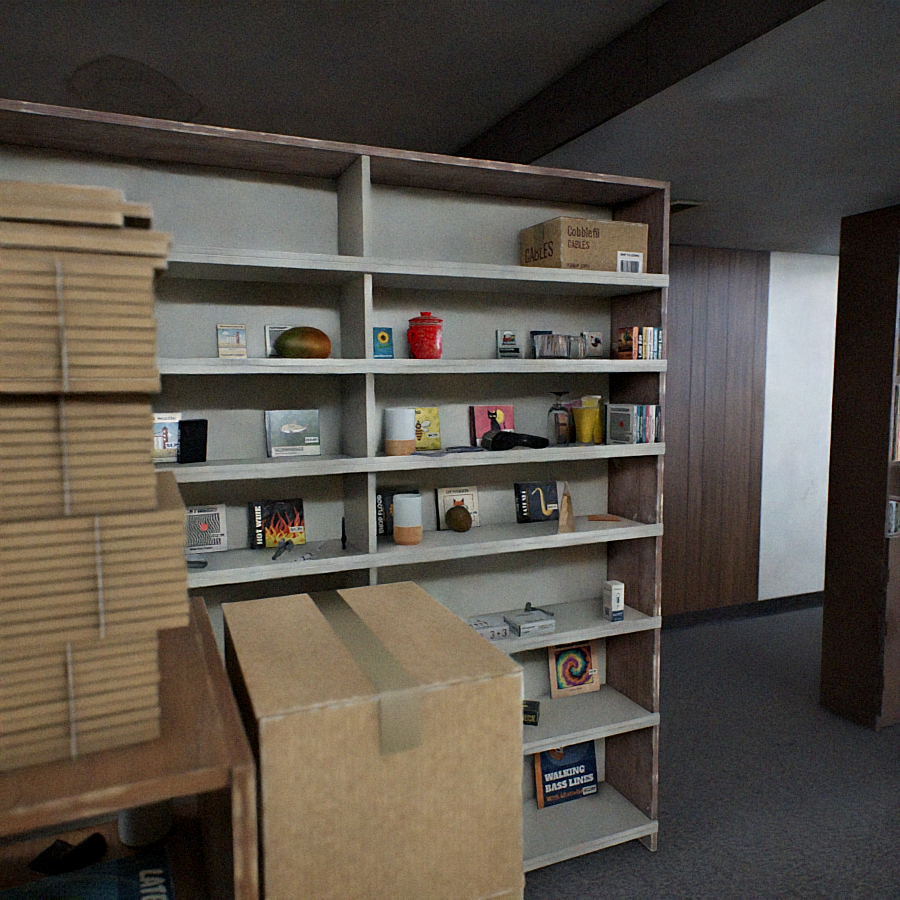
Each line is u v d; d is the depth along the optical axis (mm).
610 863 2238
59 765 658
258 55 2048
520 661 2319
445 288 2088
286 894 800
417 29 1900
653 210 2143
